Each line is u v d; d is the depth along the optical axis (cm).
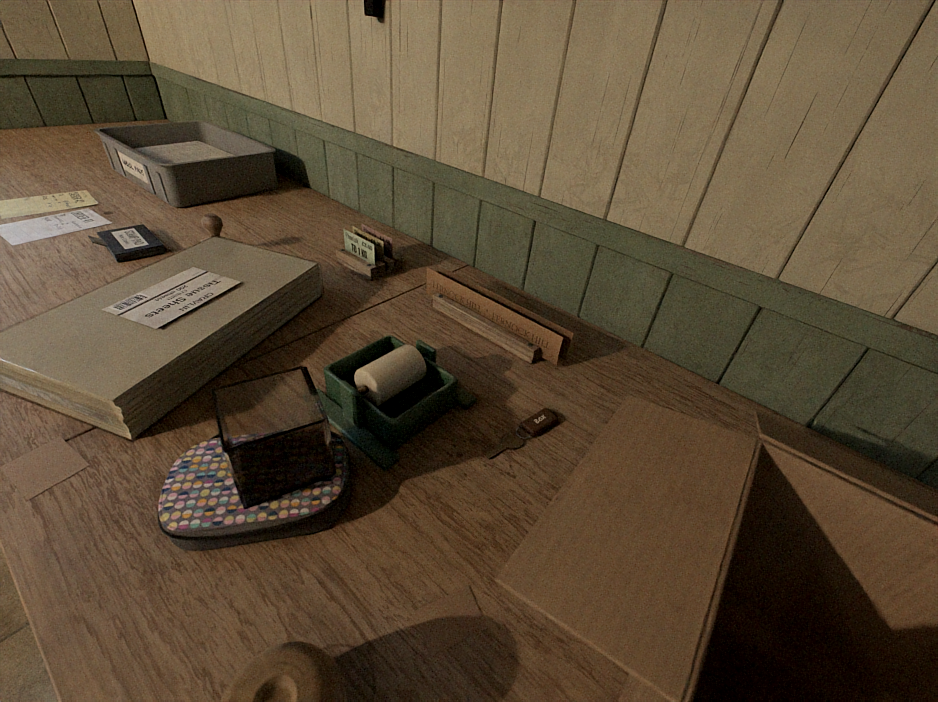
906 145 42.4
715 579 22.8
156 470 43.1
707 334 62.0
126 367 45.8
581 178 64.6
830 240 49.0
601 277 69.2
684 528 25.5
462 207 81.8
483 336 66.8
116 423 44.8
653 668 19.5
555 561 24.0
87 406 44.5
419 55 74.3
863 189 45.6
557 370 62.2
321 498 39.3
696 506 26.7
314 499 39.1
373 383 47.5
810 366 55.3
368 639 33.4
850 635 33.5
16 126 126.6
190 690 29.9
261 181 104.1
